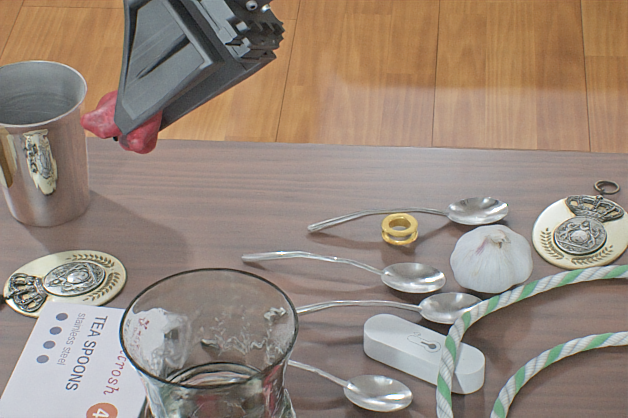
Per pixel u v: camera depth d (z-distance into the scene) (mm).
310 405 987
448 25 2244
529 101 2106
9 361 1021
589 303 1049
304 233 1108
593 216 1108
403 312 1046
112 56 2206
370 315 1045
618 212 1110
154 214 1127
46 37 2245
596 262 1075
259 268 1082
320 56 2195
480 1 2288
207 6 917
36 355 967
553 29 2231
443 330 1033
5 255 1098
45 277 1075
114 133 959
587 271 1060
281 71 2170
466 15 2262
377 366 1010
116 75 2172
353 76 2158
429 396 990
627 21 2241
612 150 2025
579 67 2161
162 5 933
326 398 991
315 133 2065
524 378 991
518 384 986
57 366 960
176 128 2080
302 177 1154
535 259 1082
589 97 2110
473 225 1110
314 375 1006
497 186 1141
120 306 1057
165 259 1091
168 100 932
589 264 1074
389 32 2235
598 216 1107
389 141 2049
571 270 1073
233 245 1100
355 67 2173
